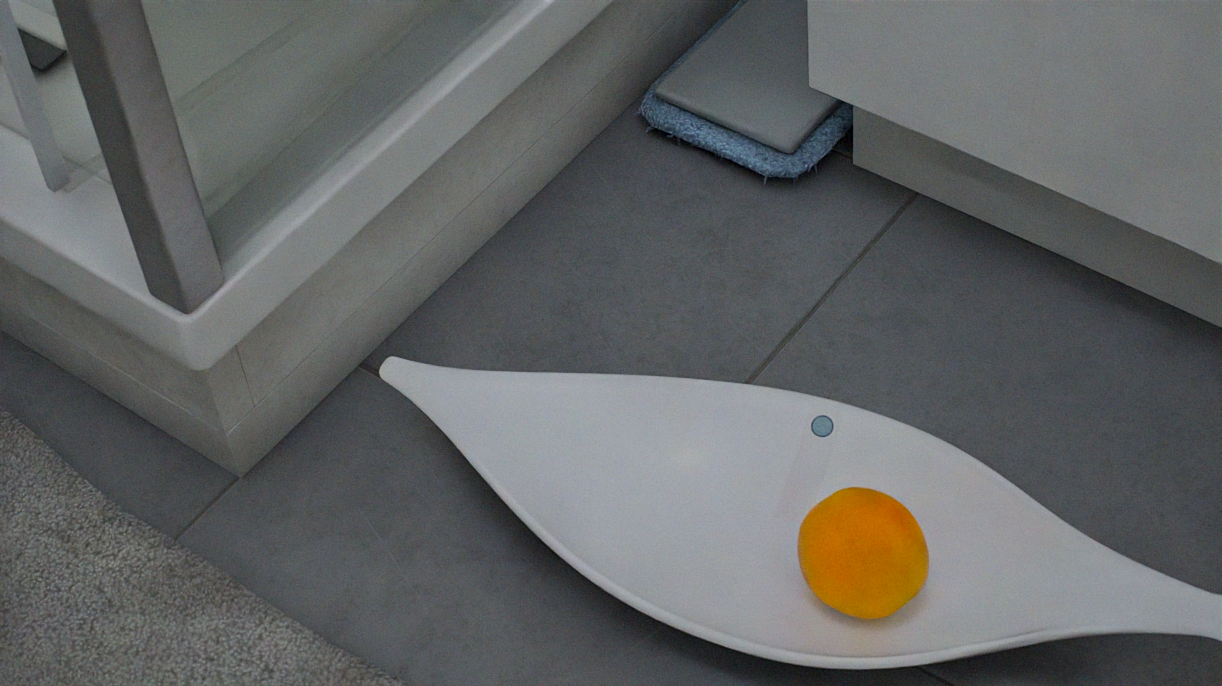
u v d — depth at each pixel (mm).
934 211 1281
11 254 1169
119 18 945
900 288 1241
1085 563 1041
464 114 1205
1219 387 1170
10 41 1060
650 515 1136
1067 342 1202
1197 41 1004
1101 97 1071
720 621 1064
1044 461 1147
